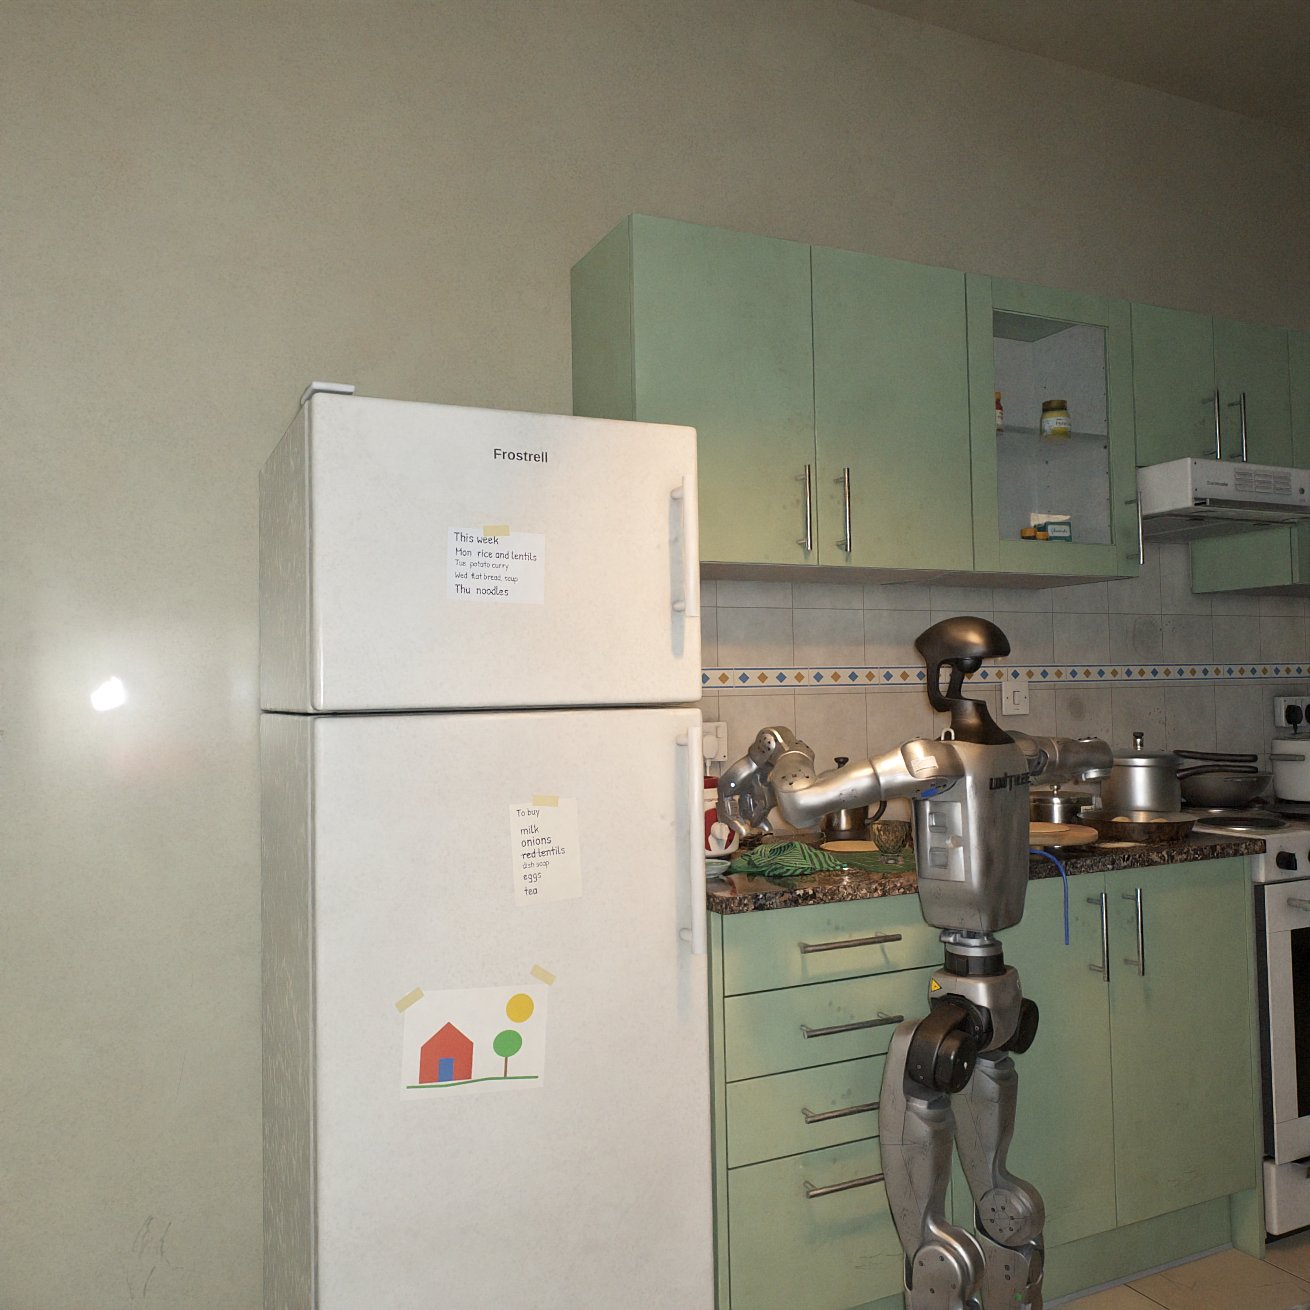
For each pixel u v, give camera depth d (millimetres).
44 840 1995
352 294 2265
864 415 2377
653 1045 1754
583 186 2490
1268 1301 2241
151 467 2095
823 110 2771
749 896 1869
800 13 2754
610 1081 1721
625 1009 1737
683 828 1792
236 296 2171
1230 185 3388
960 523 2473
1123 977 2268
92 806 2030
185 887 2089
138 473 2085
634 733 1763
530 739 1690
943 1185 1717
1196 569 3215
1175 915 2337
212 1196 2086
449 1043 1619
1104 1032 2241
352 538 1592
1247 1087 2406
